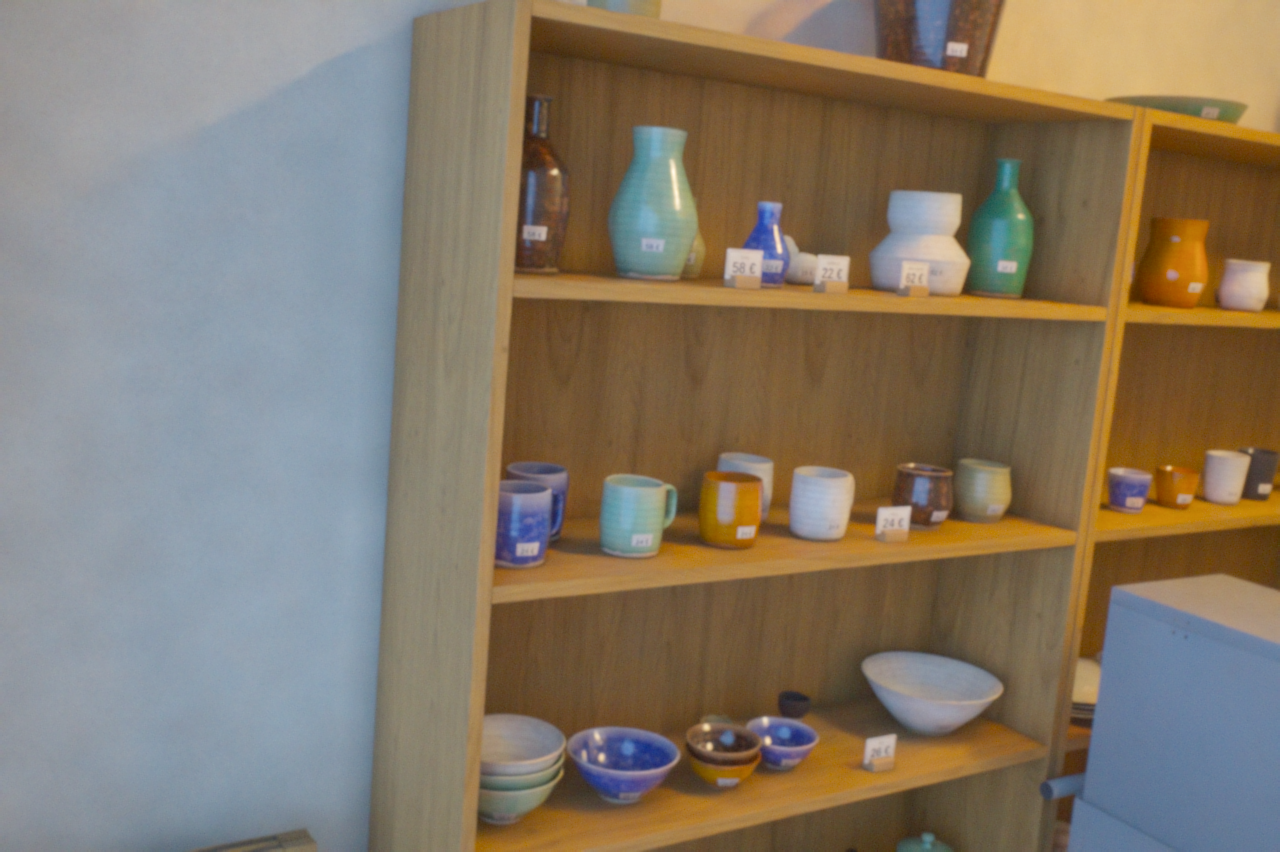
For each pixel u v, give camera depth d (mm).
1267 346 2615
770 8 1835
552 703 1824
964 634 2157
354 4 1518
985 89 1703
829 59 1556
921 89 1706
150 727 1531
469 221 1423
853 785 1804
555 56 1658
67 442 1429
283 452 1562
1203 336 2494
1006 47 2094
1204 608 1803
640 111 1739
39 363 1400
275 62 1481
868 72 1592
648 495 1584
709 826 1660
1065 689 2009
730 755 1714
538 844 1562
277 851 1502
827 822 2162
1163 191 2357
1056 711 2003
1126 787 1864
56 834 1492
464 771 1448
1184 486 2193
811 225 1930
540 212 1492
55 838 1492
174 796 1560
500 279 1368
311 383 1567
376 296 1593
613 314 1770
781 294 1577
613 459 1810
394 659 1623
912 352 2086
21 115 1351
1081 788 2009
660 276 1581
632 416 1815
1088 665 2297
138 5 1393
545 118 1511
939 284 1819
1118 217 1894
